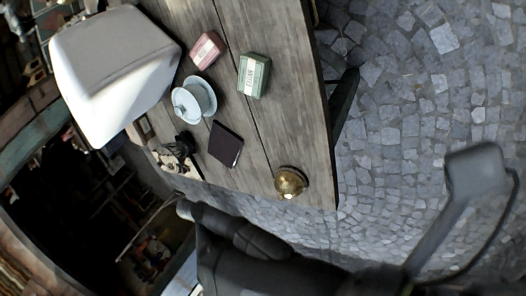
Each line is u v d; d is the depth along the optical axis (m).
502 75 0.578
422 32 0.730
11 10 0.124
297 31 0.318
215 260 0.105
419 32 0.739
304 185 0.527
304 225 2.210
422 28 0.719
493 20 0.466
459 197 0.058
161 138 0.781
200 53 0.400
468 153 0.056
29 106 1.328
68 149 3.436
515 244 0.936
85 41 0.287
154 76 0.407
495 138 0.765
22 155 1.286
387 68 0.935
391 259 1.903
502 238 1.013
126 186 4.779
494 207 0.957
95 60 0.291
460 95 0.789
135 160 3.790
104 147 2.099
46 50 1.484
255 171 0.612
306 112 0.412
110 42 0.321
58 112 1.702
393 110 1.053
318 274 0.089
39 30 1.281
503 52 0.515
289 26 0.318
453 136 0.930
